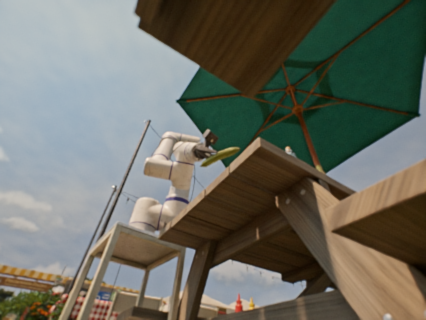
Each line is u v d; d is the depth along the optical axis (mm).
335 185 698
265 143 610
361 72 1983
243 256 1142
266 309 637
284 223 715
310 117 2468
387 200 263
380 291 396
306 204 619
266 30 282
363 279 425
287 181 688
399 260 365
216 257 980
